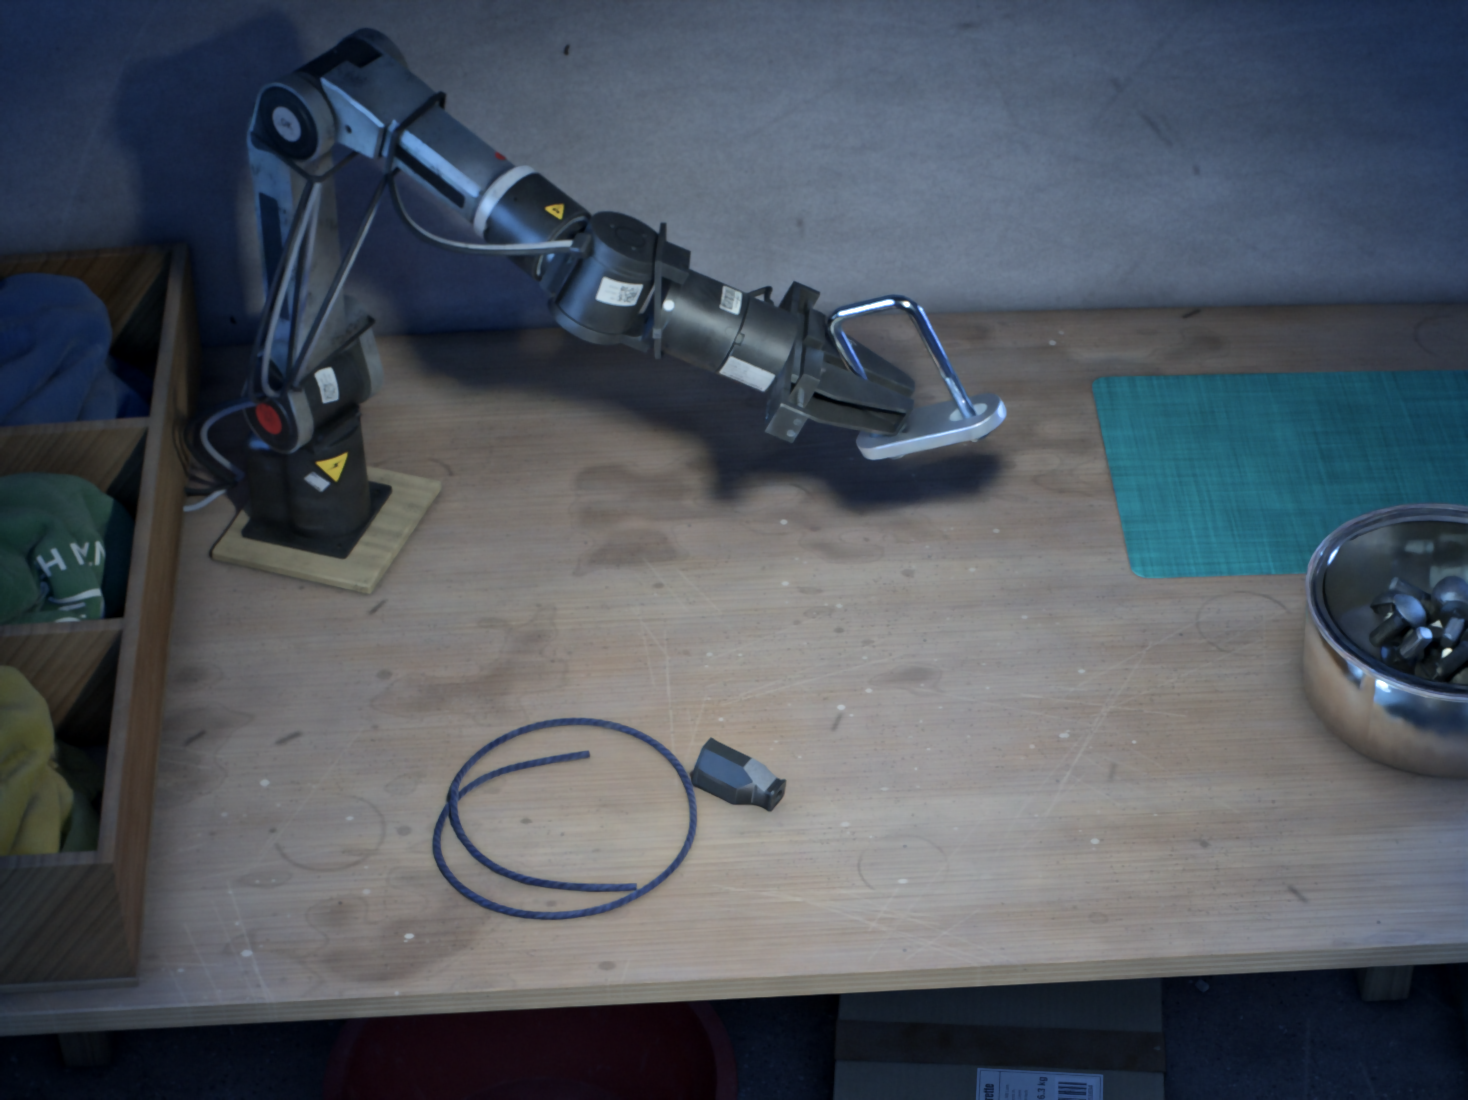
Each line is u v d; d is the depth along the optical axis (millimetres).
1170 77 2639
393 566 2538
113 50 2512
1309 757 2429
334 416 2468
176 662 2457
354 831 2342
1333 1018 3350
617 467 2627
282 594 2512
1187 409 2702
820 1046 3298
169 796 2360
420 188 2645
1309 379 2738
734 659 2478
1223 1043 3322
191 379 2632
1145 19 2596
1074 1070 3087
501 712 2430
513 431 2655
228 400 2443
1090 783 2402
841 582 2541
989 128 2659
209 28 2510
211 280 2685
